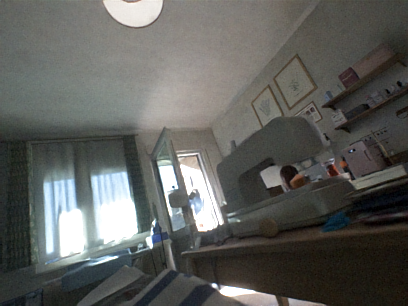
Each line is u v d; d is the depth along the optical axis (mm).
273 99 2704
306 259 415
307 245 371
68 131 2848
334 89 2053
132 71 2236
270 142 565
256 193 730
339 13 1949
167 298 298
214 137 4042
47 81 2031
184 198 1210
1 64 1747
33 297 1795
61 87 2146
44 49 1741
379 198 299
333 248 331
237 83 3020
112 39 1841
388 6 1644
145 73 2317
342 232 327
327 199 450
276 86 2629
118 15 1264
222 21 2011
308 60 2254
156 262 2657
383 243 272
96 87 2287
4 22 1483
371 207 302
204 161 3722
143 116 3062
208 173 3653
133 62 2133
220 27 2066
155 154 3029
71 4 1507
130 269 900
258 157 611
